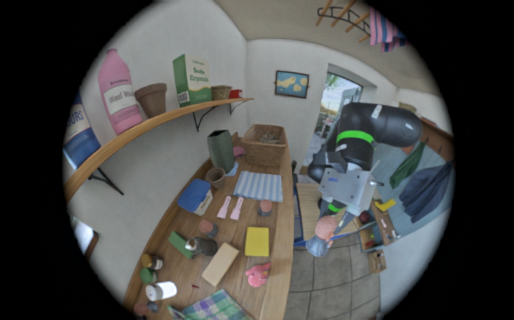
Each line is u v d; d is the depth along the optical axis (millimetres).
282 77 890
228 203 461
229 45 425
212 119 612
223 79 572
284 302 128
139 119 115
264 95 1106
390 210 556
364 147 124
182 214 382
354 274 412
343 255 673
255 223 392
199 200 348
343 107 175
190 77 210
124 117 73
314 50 550
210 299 118
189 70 191
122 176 130
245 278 208
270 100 1138
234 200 483
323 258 720
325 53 531
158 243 222
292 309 293
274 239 336
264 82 985
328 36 292
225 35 321
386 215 572
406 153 402
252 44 635
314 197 537
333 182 183
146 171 229
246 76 957
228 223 384
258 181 584
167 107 264
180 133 379
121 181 126
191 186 403
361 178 116
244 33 460
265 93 1085
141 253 128
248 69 887
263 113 1282
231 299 133
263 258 274
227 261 228
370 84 561
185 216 377
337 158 141
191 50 212
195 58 182
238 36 443
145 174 225
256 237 325
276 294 157
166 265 171
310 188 594
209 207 438
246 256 278
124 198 131
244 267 243
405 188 360
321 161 153
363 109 124
